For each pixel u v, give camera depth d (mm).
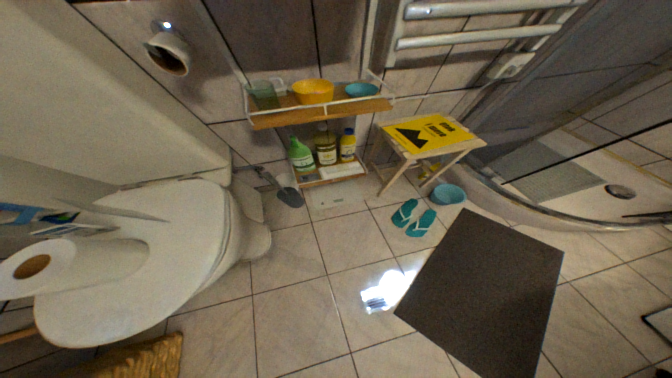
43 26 184
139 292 273
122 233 330
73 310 261
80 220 351
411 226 758
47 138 285
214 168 472
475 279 643
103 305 264
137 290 275
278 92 382
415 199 838
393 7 290
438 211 816
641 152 745
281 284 647
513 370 506
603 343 541
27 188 357
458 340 543
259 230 670
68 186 417
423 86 515
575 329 561
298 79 405
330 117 350
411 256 700
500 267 663
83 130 286
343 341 552
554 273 649
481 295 612
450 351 529
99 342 245
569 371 506
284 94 390
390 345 545
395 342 549
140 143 337
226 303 614
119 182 435
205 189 392
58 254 222
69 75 215
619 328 561
